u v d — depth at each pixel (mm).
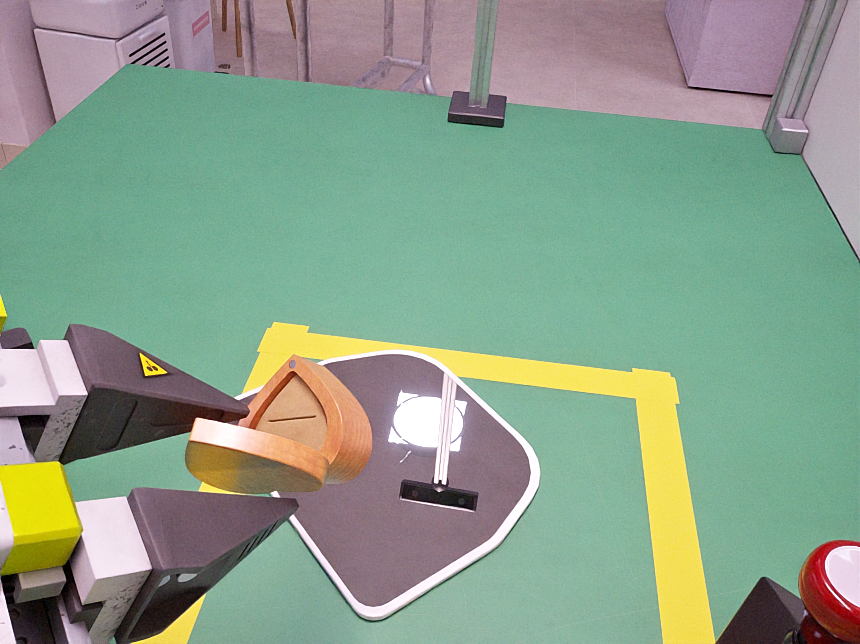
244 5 1421
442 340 555
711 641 385
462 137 812
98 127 785
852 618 305
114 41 1925
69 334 239
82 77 2002
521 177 751
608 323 580
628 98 2744
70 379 228
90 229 641
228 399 270
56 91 2047
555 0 3604
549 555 419
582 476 464
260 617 383
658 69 2982
